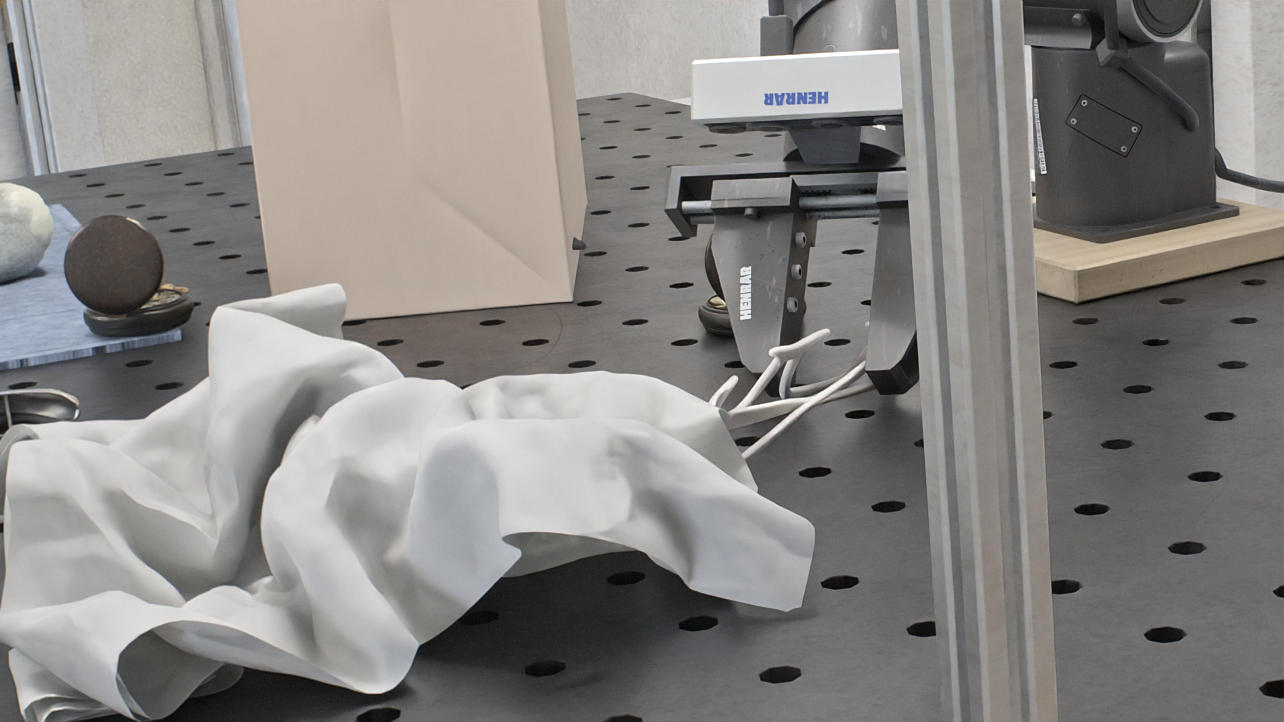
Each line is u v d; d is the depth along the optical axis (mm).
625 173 1421
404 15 1044
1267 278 1064
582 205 1280
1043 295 1054
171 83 2944
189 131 2968
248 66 1038
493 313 1074
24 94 2878
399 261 1071
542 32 1058
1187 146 1112
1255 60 1448
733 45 1788
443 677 646
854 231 1215
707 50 1826
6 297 1142
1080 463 807
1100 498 769
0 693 651
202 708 633
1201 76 1110
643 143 1529
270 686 646
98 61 2885
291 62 1041
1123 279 1045
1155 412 863
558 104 1120
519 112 1064
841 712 609
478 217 1072
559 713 617
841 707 612
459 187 1067
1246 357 932
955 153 459
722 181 913
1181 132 1108
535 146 1068
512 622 685
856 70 855
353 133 1053
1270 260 1100
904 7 464
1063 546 725
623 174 1418
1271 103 1463
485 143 1064
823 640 658
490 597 706
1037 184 1114
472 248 1075
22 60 2854
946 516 490
